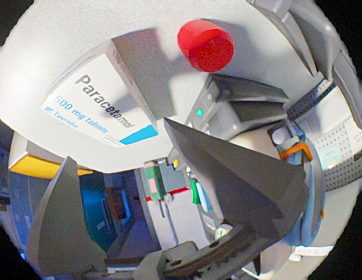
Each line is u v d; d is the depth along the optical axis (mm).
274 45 57
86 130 78
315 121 172
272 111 116
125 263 751
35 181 619
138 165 380
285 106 238
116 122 84
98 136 93
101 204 1592
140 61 64
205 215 174
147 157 305
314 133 181
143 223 3696
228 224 109
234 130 97
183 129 59
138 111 80
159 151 280
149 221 1083
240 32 51
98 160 220
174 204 1235
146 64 67
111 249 1351
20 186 395
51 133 85
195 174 66
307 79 111
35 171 412
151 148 241
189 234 1087
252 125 98
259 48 64
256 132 95
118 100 63
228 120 99
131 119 87
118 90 56
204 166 50
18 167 249
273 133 80
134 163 334
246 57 74
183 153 67
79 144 132
